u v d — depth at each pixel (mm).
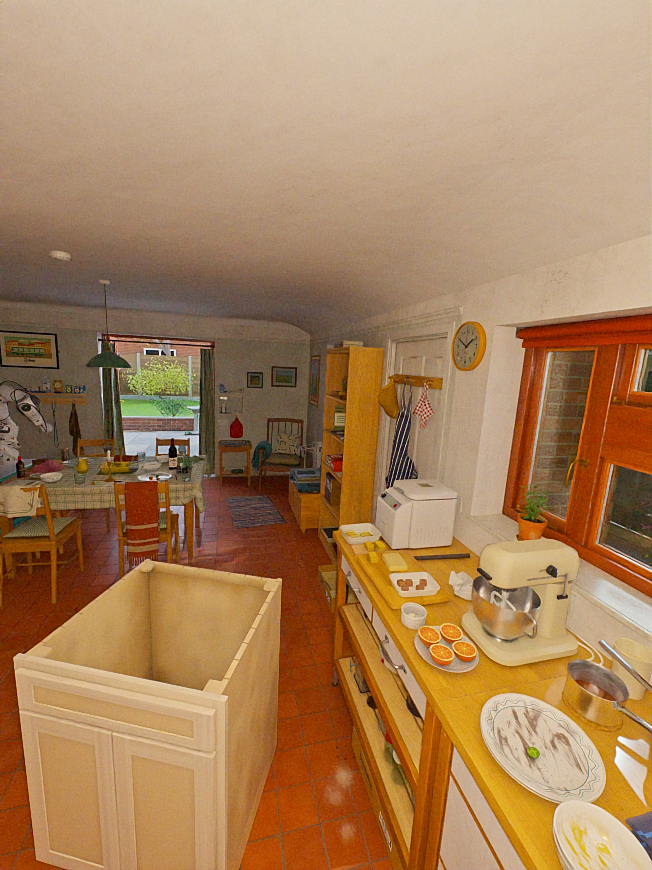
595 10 606
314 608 2785
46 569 3107
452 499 1880
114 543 3589
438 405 2302
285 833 1448
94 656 1414
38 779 1171
